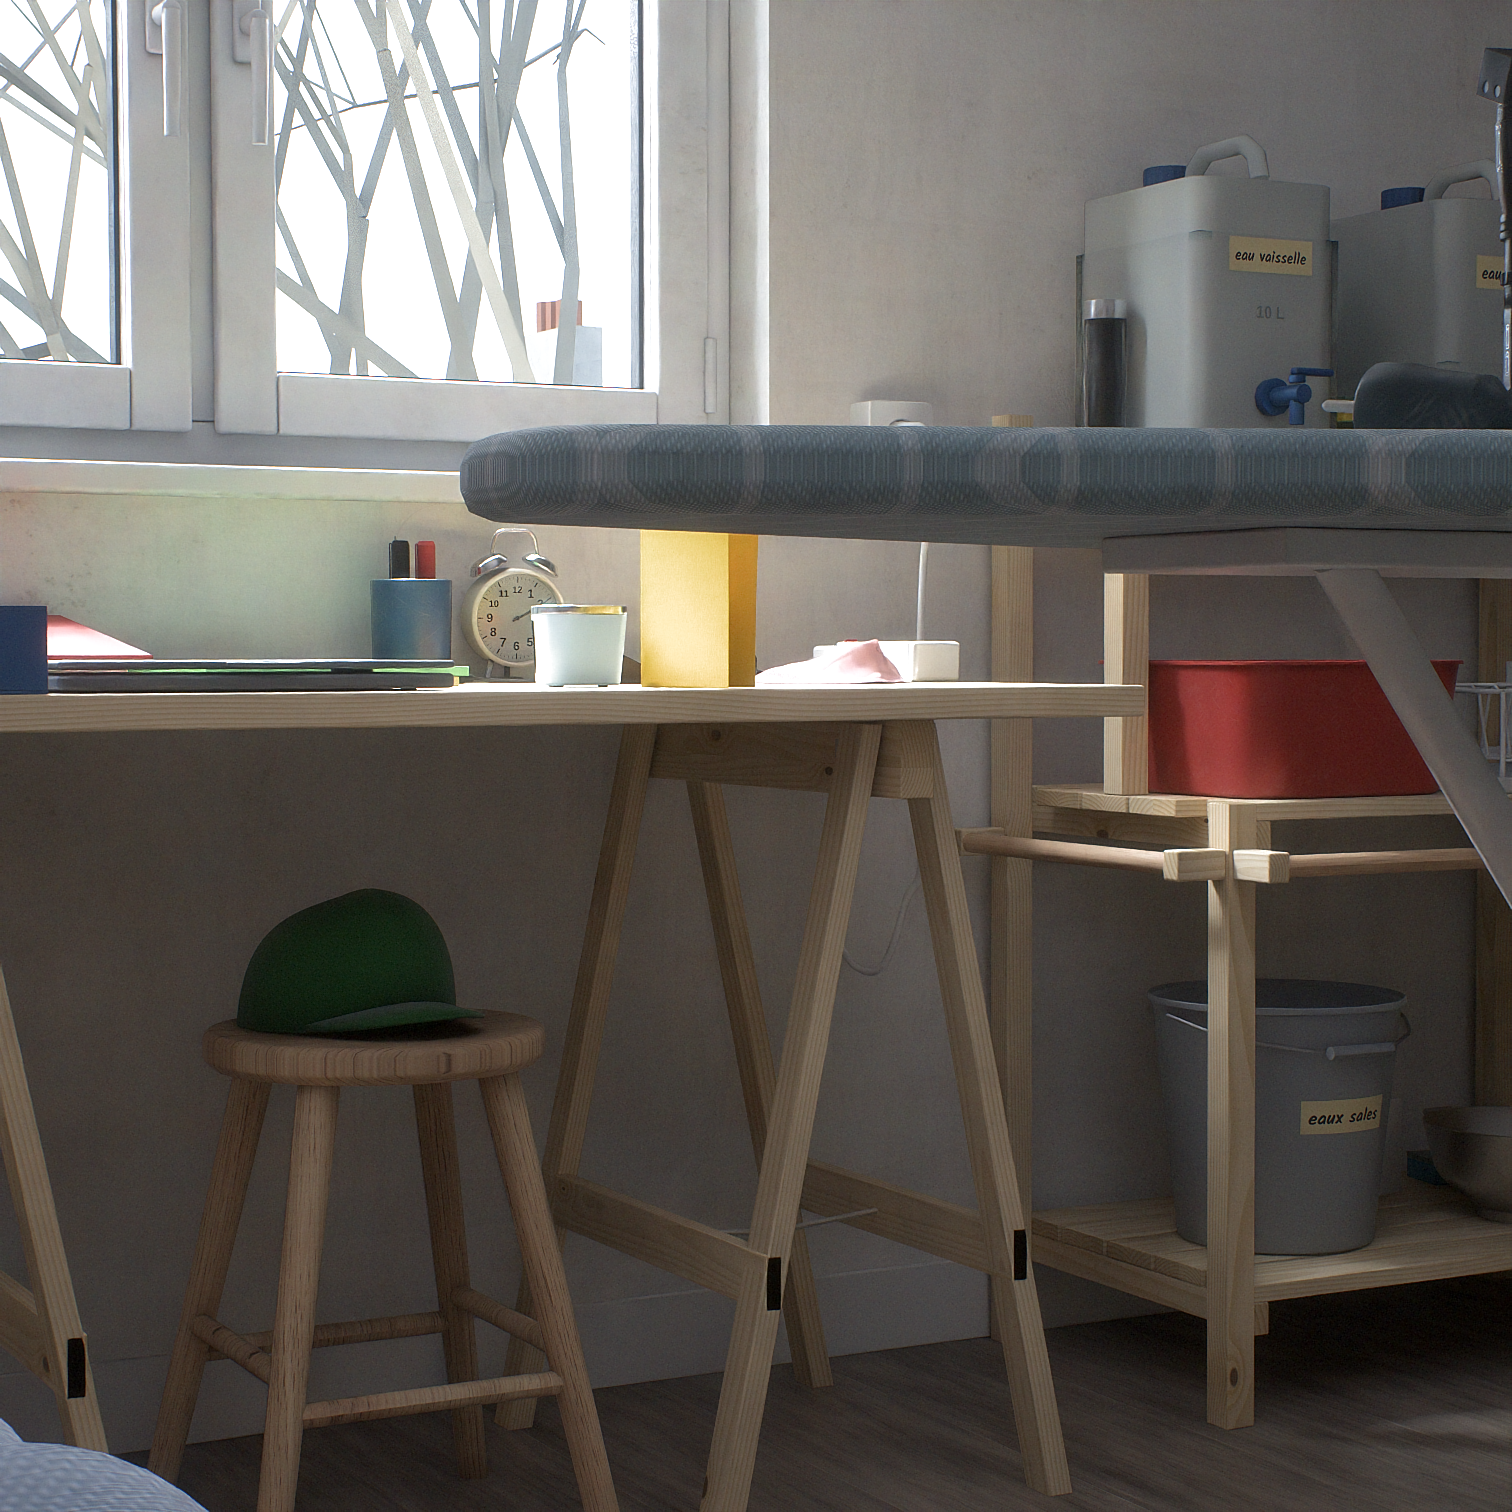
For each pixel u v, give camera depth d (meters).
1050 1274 3.308
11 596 2.736
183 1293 2.837
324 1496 2.661
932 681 2.840
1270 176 3.415
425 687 2.309
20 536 2.738
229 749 2.841
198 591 2.821
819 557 3.145
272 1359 2.344
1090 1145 3.339
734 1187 3.121
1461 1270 3.020
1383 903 3.531
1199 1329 3.306
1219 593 3.400
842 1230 3.187
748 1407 2.504
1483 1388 3.047
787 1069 2.539
